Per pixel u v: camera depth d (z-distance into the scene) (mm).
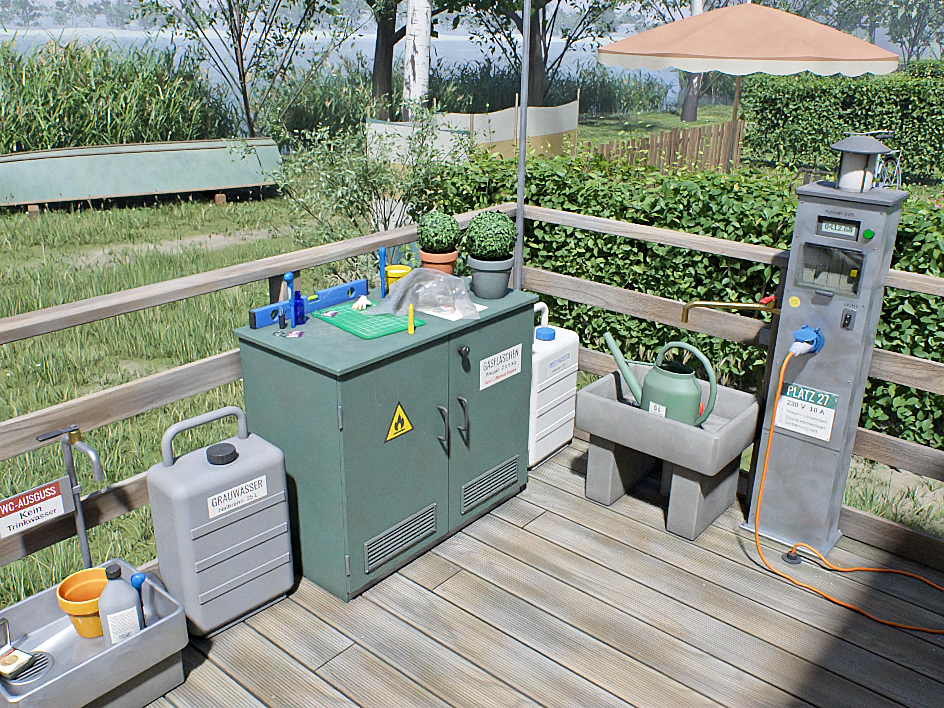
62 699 1842
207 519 2154
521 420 2873
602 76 22736
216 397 4940
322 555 2441
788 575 2586
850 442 2630
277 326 2426
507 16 18559
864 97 12008
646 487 3066
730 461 2683
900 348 4045
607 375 2981
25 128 12290
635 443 2747
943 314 3855
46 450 4315
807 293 2479
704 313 2895
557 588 2509
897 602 2472
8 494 3903
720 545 2730
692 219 4766
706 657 2245
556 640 2297
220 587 2240
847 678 2182
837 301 2429
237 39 12280
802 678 2177
